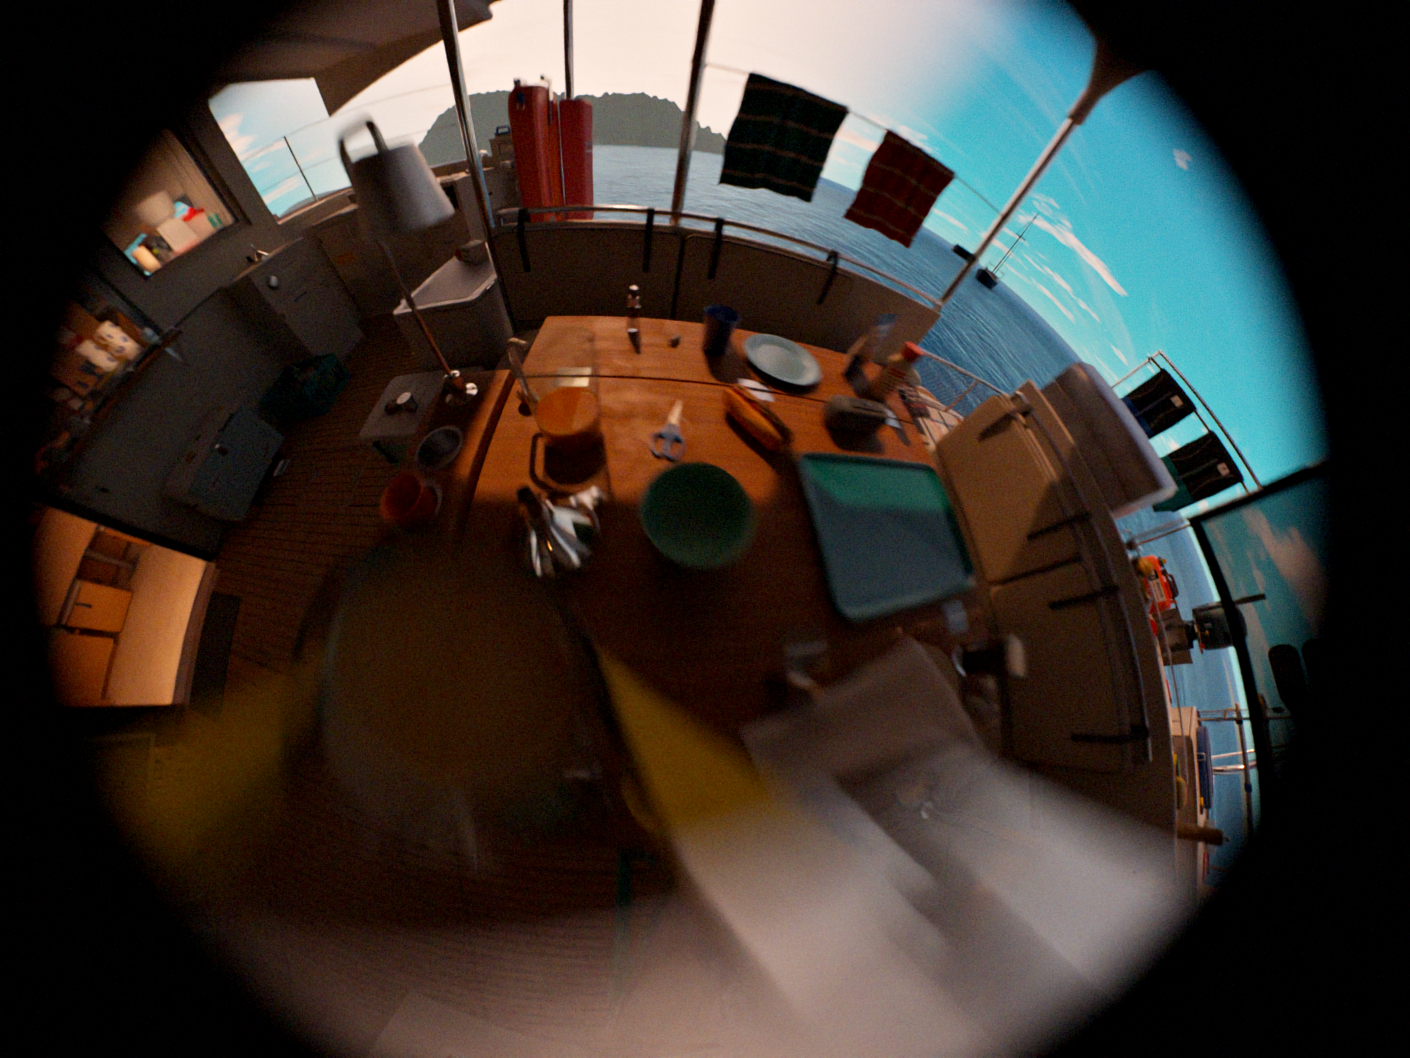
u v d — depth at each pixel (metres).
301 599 0.766
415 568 0.053
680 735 0.055
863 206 0.619
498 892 0.512
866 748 0.213
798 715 0.270
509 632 0.062
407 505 0.343
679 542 0.397
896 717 0.214
